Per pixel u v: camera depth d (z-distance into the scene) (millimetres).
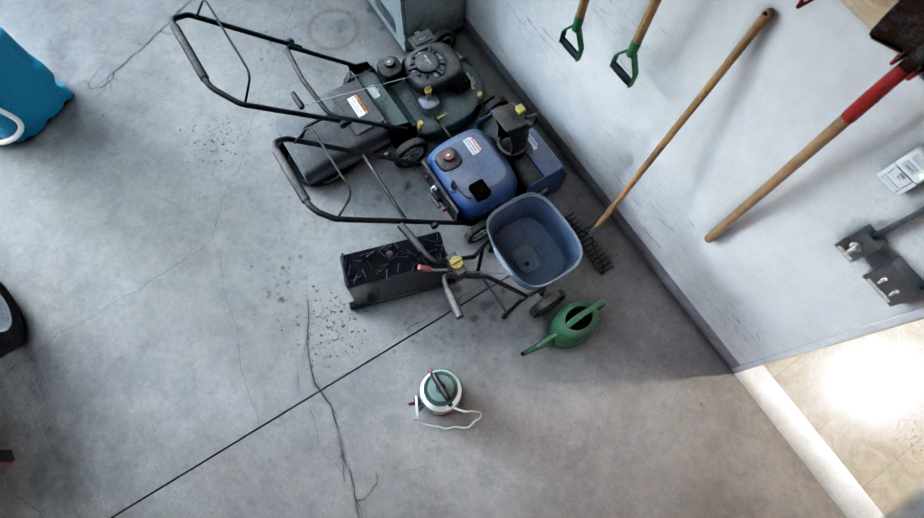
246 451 2553
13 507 2445
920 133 1387
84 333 2713
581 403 2673
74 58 3257
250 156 3072
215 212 2952
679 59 1975
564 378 2711
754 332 2425
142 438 2558
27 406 2590
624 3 2072
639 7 2015
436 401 2324
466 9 3259
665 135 2081
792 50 1575
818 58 1519
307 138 2807
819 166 1695
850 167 1605
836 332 1994
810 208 1808
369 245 2915
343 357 2712
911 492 2581
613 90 2412
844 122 1432
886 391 2738
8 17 3342
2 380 2626
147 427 2575
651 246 2812
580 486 2546
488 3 2988
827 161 1662
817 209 1786
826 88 1544
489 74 3309
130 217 2927
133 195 2971
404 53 3342
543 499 2522
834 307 1940
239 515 2461
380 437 2591
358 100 2866
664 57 2035
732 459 2607
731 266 2327
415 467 2552
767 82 1703
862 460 2623
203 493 2487
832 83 1521
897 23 1210
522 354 2501
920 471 2614
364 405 2638
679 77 2021
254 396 2637
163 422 2584
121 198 2963
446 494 2517
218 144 3092
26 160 3022
